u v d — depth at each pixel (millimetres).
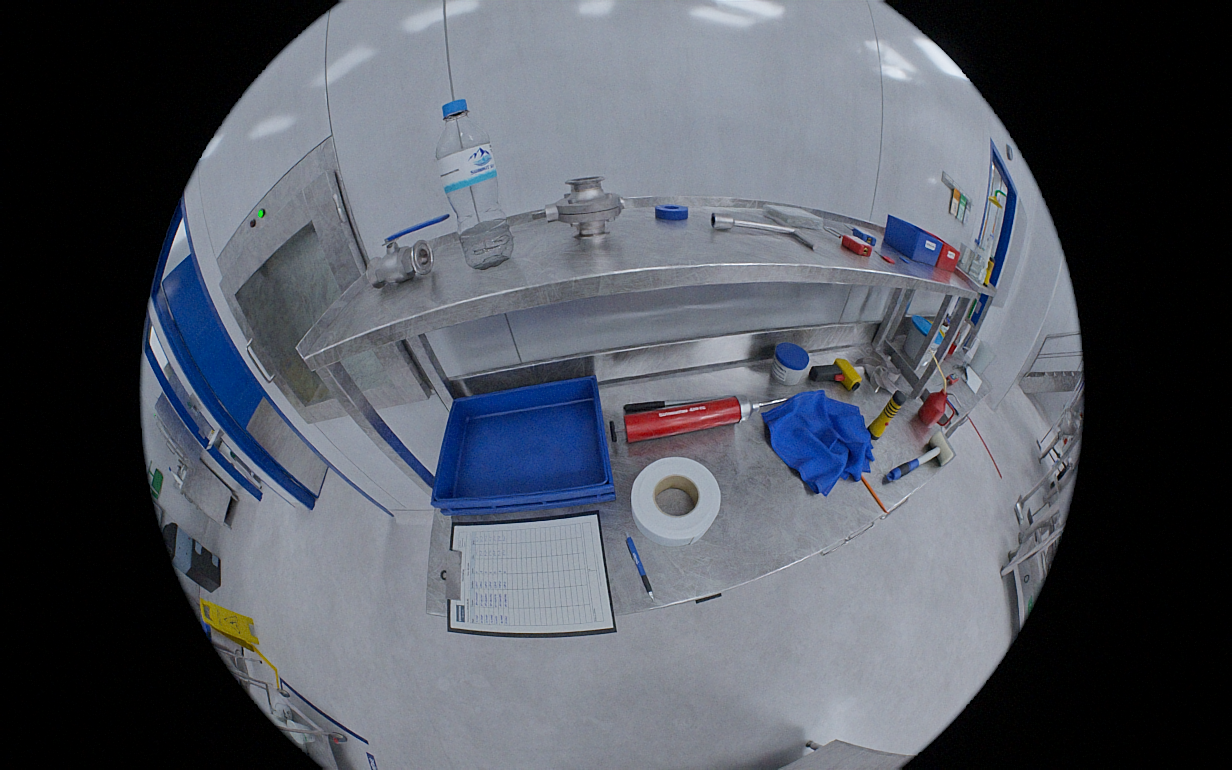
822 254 302
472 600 405
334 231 371
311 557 1087
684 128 408
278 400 648
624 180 482
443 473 539
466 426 688
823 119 353
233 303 316
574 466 597
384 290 334
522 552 474
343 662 650
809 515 467
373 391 694
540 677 848
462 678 798
